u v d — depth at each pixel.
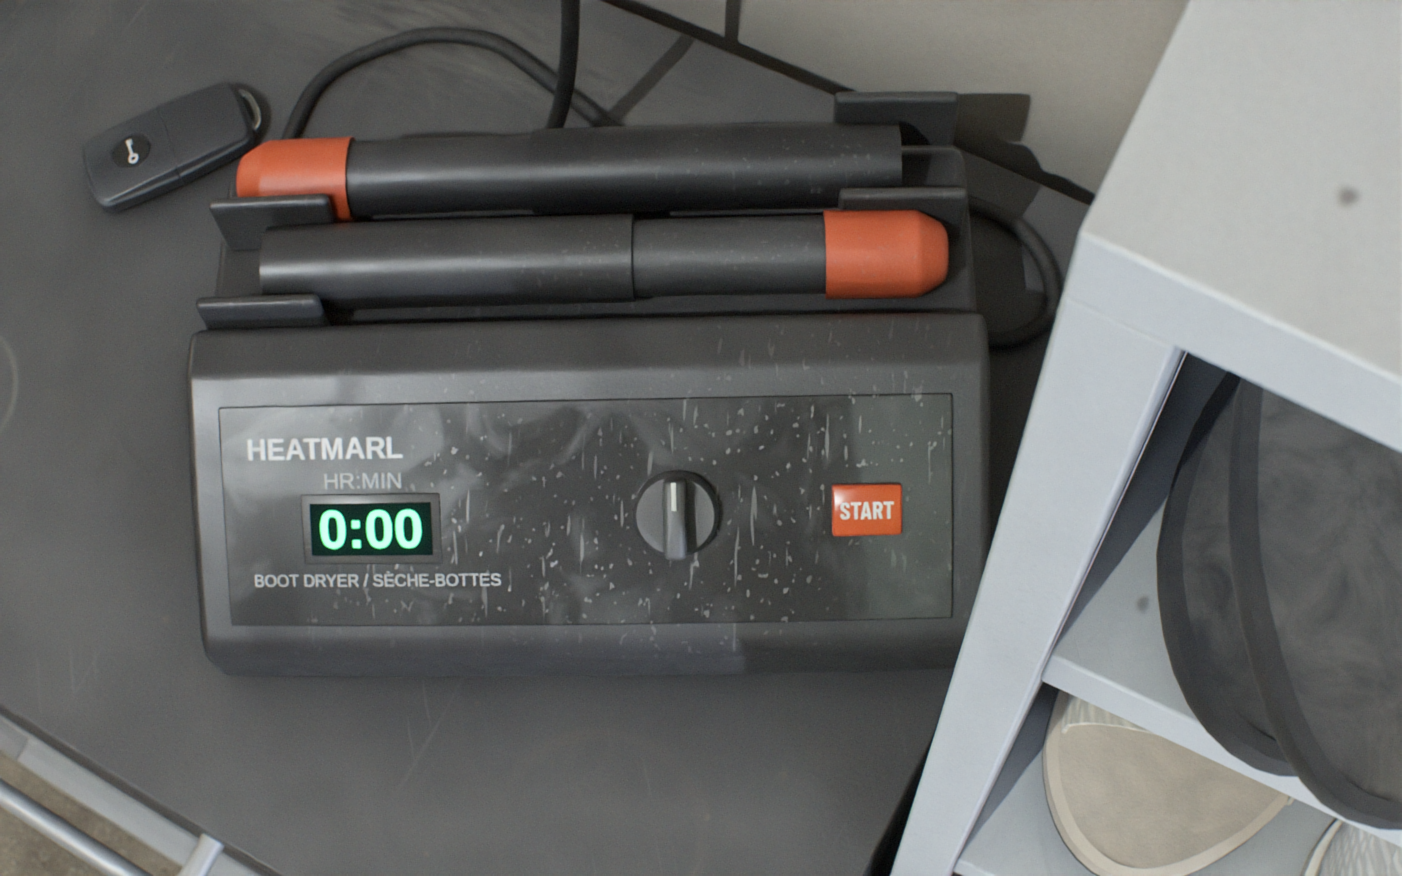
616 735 0.652
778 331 0.618
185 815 0.643
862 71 0.786
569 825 0.640
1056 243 0.724
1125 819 0.559
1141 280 0.248
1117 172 0.250
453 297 0.630
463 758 0.650
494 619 0.624
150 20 0.782
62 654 0.668
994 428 0.694
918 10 0.731
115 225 0.741
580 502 0.619
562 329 0.621
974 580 0.621
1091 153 0.755
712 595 0.622
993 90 0.752
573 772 0.647
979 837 0.579
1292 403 0.347
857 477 0.616
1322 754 0.323
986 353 0.614
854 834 0.636
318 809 0.644
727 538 0.619
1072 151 0.761
